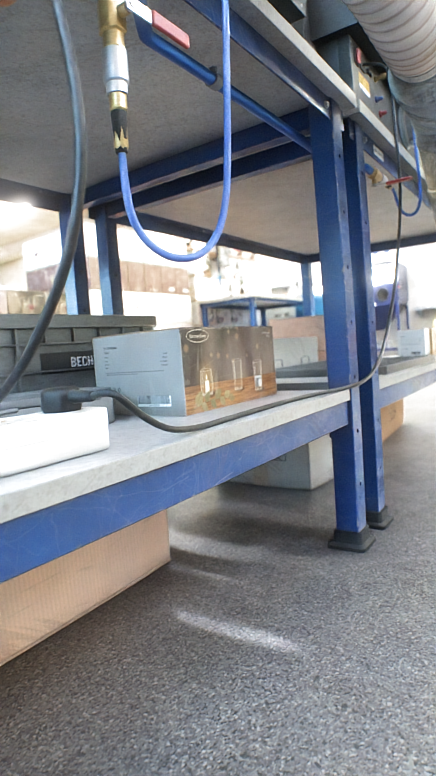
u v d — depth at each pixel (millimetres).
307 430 767
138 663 630
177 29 502
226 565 908
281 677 581
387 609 710
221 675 594
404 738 468
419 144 1026
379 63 1131
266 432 664
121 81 465
